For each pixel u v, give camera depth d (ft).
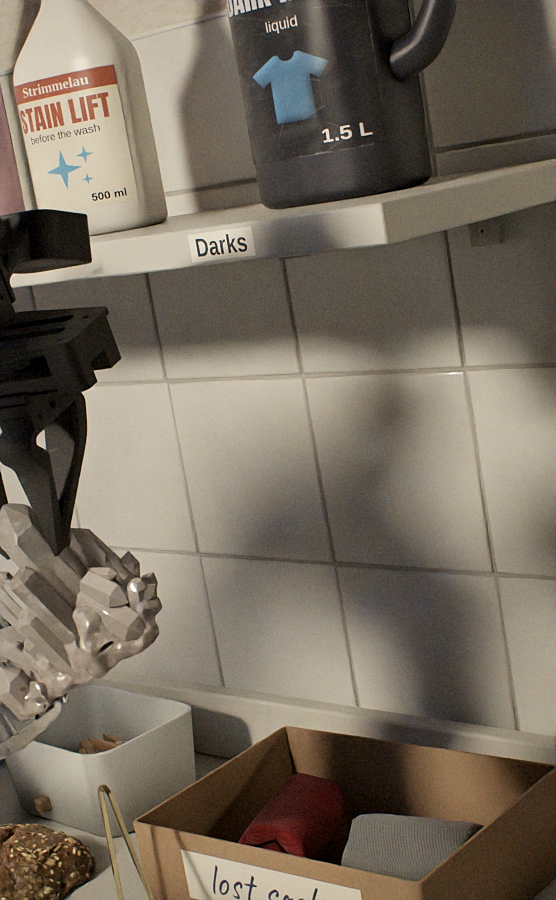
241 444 4.030
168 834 3.297
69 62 3.316
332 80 2.852
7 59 4.276
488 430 3.487
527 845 3.167
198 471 4.168
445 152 3.368
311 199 2.949
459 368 3.503
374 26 2.838
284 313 3.807
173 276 4.034
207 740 4.260
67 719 4.256
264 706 4.065
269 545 4.060
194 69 3.793
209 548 4.221
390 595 3.822
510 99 3.223
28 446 2.275
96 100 3.314
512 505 3.497
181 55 3.809
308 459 3.884
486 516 3.564
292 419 3.884
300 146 2.925
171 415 4.186
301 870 3.058
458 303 3.449
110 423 4.362
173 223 3.316
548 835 3.234
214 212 3.597
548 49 3.133
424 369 3.571
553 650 3.529
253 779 3.676
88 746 4.171
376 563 3.823
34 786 3.997
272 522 4.030
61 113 3.358
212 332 3.992
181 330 4.067
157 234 2.884
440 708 3.810
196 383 4.084
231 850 3.178
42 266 2.560
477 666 3.695
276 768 3.742
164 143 3.927
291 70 2.892
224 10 3.678
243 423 4.005
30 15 4.167
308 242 2.640
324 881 3.024
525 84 3.190
